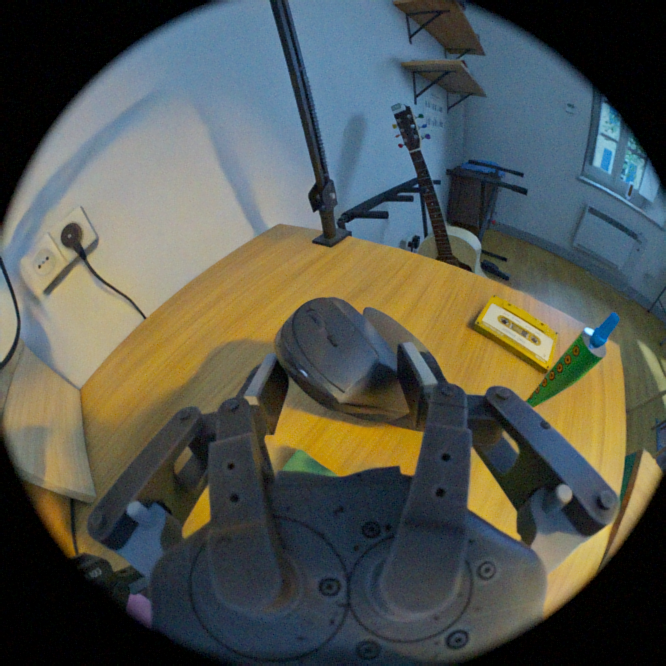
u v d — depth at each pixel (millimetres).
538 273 1368
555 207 1278
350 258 348
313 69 333
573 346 90
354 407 93
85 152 130
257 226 486
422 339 230
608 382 144
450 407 62
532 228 1578
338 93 430
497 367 194
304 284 317
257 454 53
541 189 1275
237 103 283
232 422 64
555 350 190
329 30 262
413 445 163
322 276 325
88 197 174
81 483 115
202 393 218
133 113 155
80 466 132
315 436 179
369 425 180
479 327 222
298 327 101
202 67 181
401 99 625
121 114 140
